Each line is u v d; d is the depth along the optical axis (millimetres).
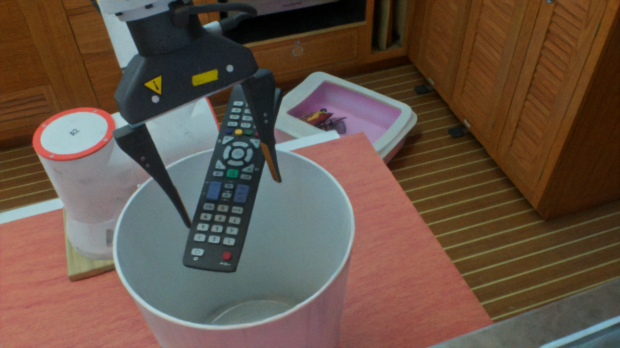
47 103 2125
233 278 832
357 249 930
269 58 2292
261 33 2265
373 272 896
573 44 1502
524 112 1785
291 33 2259
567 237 1875
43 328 839
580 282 1748
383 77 2546
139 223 634
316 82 2270
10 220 998
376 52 2465
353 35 2344
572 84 1537
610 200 1967
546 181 1757
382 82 2519
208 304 833
